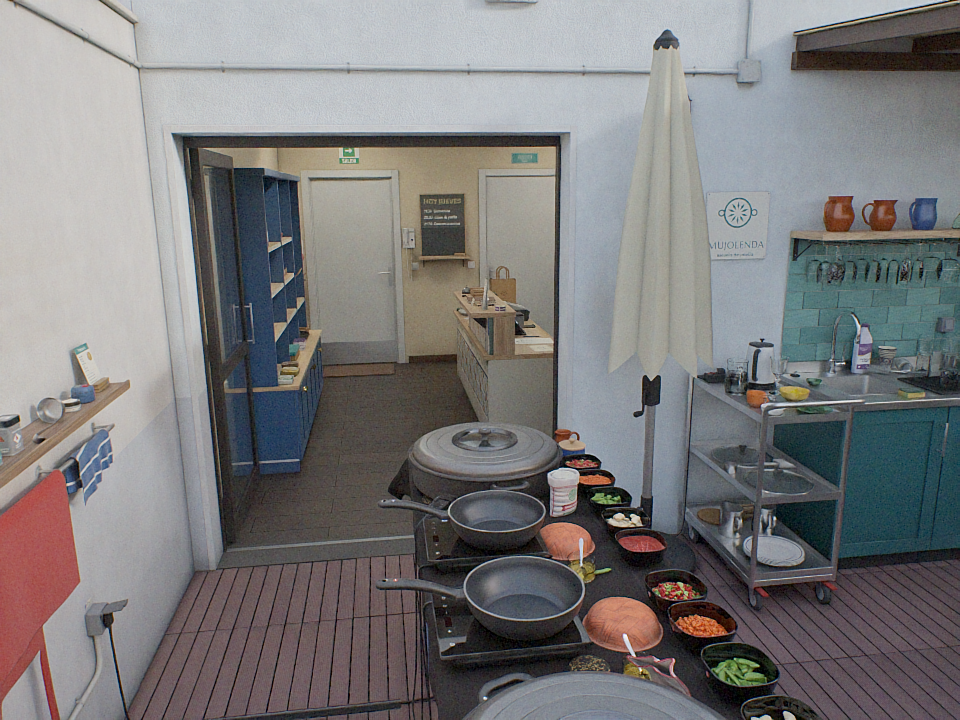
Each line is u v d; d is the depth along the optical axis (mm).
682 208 3166
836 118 3623
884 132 3674
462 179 7832
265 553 3849
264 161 6622
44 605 1933
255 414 4852
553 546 2254
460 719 1560
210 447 3691
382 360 8200
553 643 1718
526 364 5089
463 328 6228
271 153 7093
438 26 3273
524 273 8168
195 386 3476
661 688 1404
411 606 3336
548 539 2277
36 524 1899
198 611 3318
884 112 3651
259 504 4465
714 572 3600
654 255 3154
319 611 3306
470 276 8079
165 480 3280
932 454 3457
